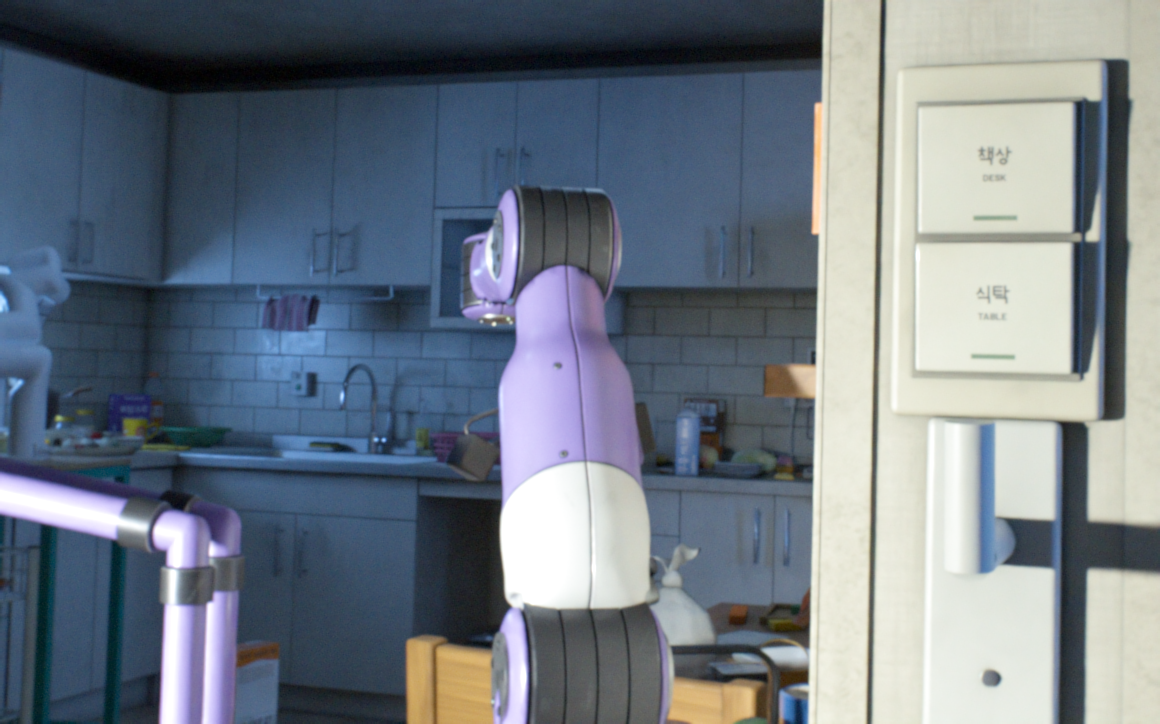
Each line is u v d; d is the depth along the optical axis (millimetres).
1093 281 515
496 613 5624
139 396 5838
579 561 727
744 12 4919
